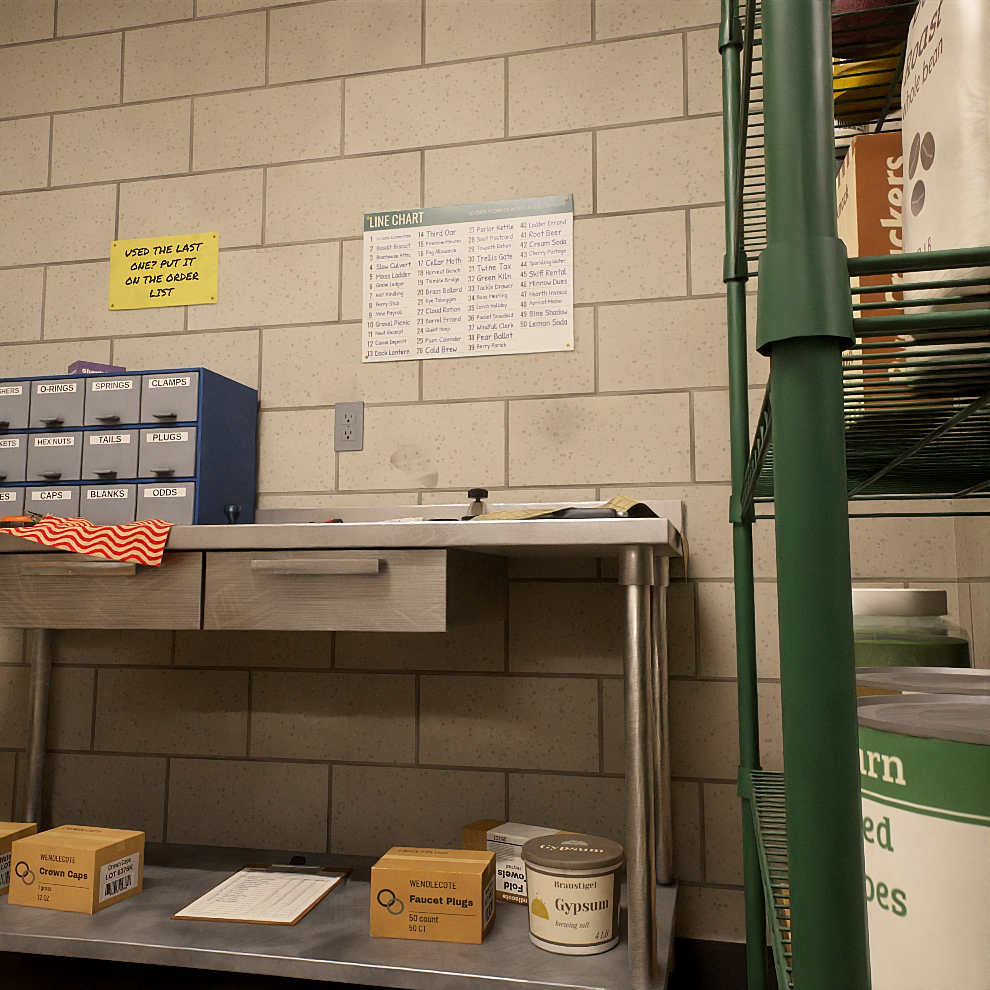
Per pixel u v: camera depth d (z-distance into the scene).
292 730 2.124
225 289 2.287
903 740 0.395
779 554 0.339
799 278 0.335
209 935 1.568
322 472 2.175
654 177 2.064
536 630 2.018
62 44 2.476
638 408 2.018
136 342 2.329
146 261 2.343
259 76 2.327
